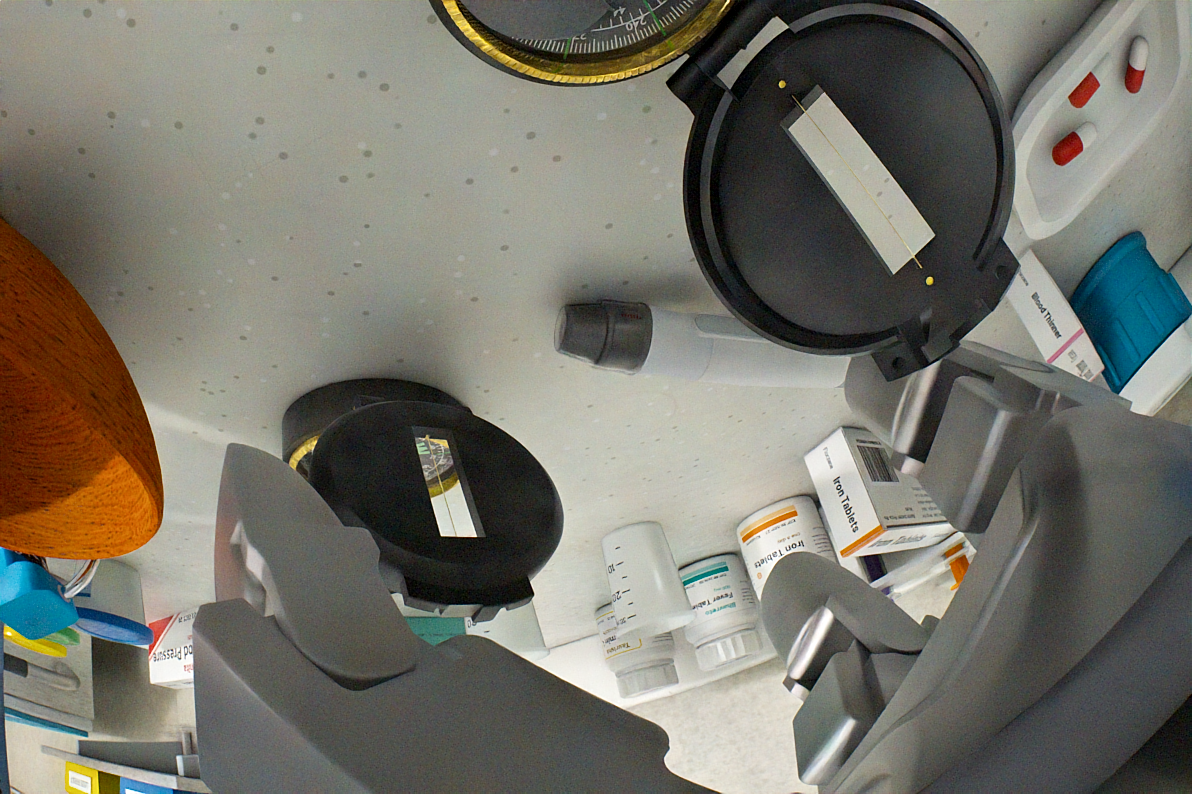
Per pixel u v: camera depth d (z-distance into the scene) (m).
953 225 0.093
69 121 0.123
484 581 0.126
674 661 0.397
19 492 0.145
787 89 0.119
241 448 0.088
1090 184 0.179
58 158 0.128
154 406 0.184
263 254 0.153
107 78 0.119
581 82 0.121
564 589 0.348
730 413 0.238
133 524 0.134
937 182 0.096
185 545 0.253
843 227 0.106
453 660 0.051
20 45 0.110
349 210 0.150
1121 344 0.223
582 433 0.226
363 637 0.051
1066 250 0.231
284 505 0.074
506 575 0.129
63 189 0.132
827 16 0.112
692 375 0.175
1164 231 0.261
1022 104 0.160
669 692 0.384
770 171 0.118
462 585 0.124
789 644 0.120
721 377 0.175
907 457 0.112
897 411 0.118
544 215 0.160
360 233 0.154
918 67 0.101
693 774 0.341
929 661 0.051
